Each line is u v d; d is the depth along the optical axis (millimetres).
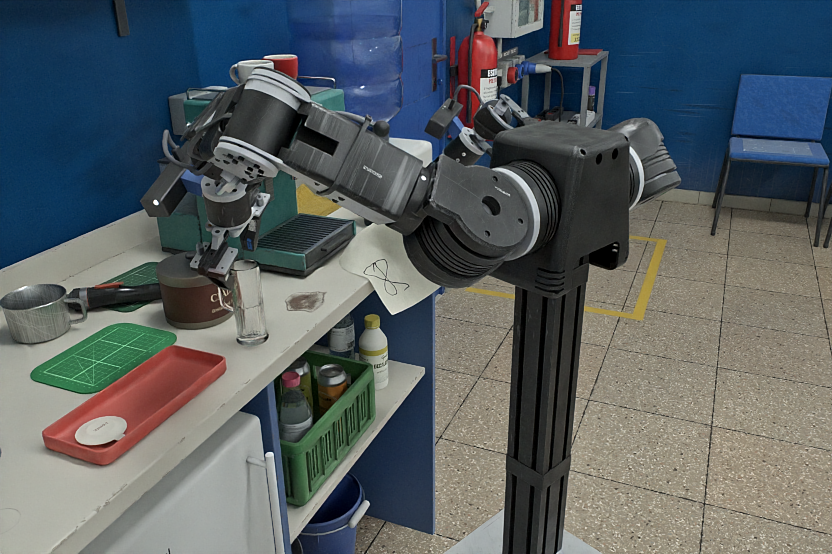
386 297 1289
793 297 3252
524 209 718
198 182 881
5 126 1182
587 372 2692
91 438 847
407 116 2681
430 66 2818
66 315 1104
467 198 683
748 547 1892
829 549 1882
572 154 735
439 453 2265
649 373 2680
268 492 1147
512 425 951
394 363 1759
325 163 639
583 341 2907
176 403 906
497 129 1192
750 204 4354
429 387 1760
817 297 3249
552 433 930
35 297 1132
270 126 630
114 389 938
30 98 1216
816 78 3894
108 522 769
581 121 3889
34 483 792
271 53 1823
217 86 1620
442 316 3124
